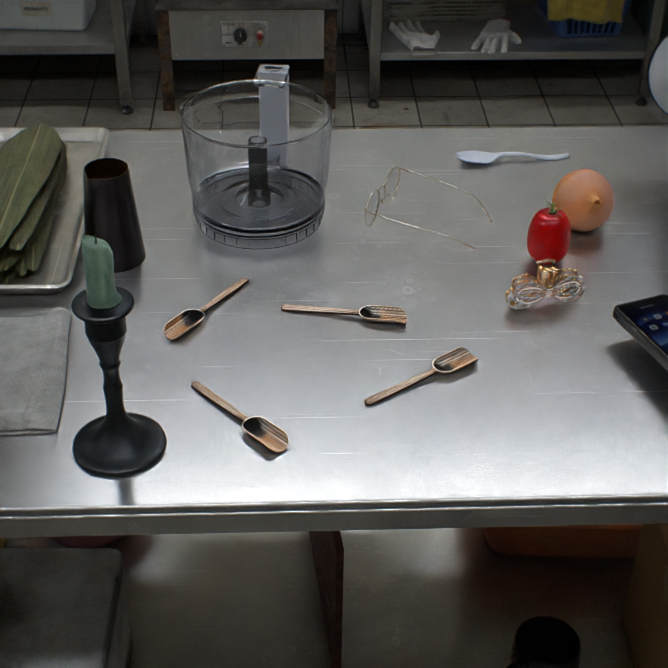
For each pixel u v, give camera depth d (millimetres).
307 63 4032
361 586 1937
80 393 1332
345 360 1384
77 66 3996
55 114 3713
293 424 1294
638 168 1755
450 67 4018
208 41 3613
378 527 1222
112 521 1203
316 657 1823
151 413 1306
